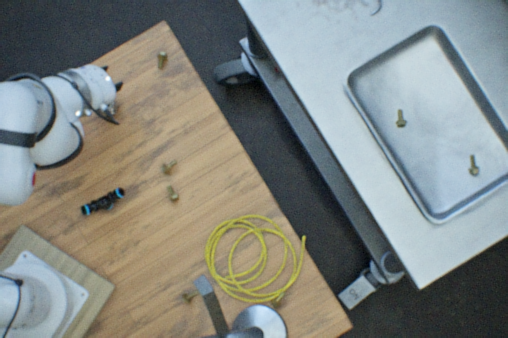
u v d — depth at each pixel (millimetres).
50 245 1983
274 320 1942
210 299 1805
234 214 2003
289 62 1853
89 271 1977
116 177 2012
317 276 1989
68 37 2679
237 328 1958
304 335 1977
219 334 1889
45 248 1983
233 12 2684
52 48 2676
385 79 1836
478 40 1856
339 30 1859
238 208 2004
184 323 1980
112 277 1990
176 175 2012
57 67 2670
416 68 1838
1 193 1606
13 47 2677
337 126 1840
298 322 1979
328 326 1978
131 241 1998
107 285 1974
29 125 1610
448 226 1819
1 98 1602
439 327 2591
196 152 2017
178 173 2013
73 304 1964
